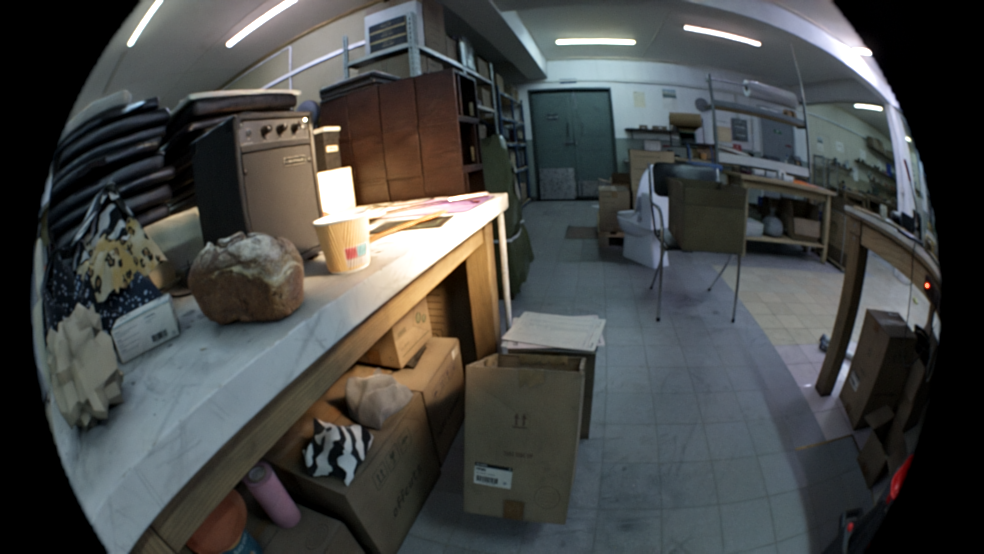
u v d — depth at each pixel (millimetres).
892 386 601
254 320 375
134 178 525
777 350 1458
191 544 374
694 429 1140
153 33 971
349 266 517
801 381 1183
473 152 1488
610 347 1769
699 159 3399
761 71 3830
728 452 985
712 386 1342
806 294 1979
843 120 3580
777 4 1337
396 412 908
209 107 701
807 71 2736
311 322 382
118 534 79
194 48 1778
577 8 3004
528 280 2759
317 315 392
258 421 354
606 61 5161
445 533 896
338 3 2257
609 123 5718
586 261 3066
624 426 1240
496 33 3070
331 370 499
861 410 734
